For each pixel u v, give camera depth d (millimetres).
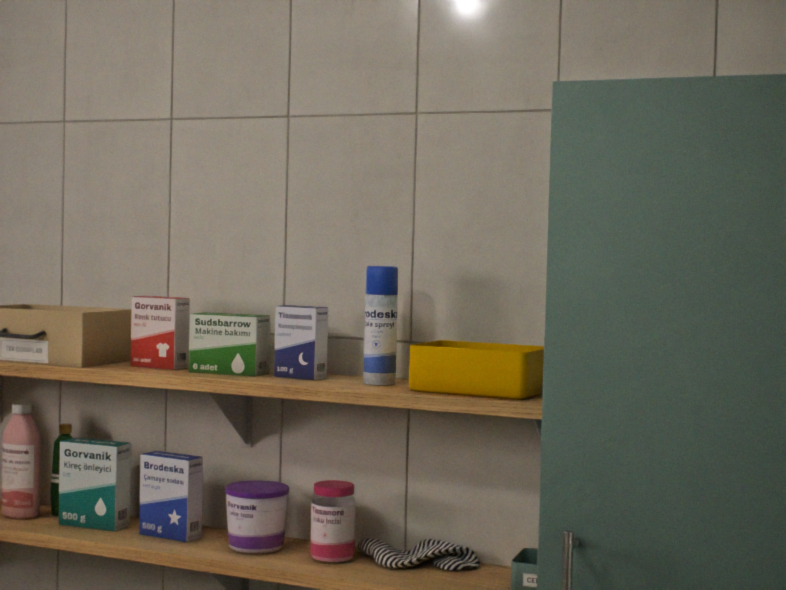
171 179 2208
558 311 1333
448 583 1854
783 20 1776
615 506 1313
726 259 1259
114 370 2041
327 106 2077
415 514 2031
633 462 1304
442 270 2000
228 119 2157
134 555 2022
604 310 1312
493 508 1976
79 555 2313
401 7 2018
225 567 1951
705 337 1270
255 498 1982
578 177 1320
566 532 1291
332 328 2084
